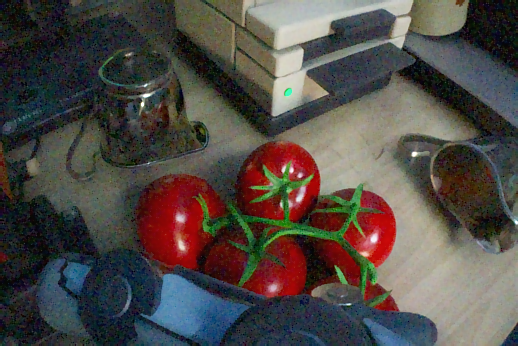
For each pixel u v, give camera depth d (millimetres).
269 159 244
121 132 257
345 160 330
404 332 81
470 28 405
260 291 188
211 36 345
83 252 246
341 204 226
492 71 371
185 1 360
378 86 391
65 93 354
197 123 340
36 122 325
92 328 58
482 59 387
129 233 272
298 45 286
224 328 53
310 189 248
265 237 212
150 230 213
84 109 349
